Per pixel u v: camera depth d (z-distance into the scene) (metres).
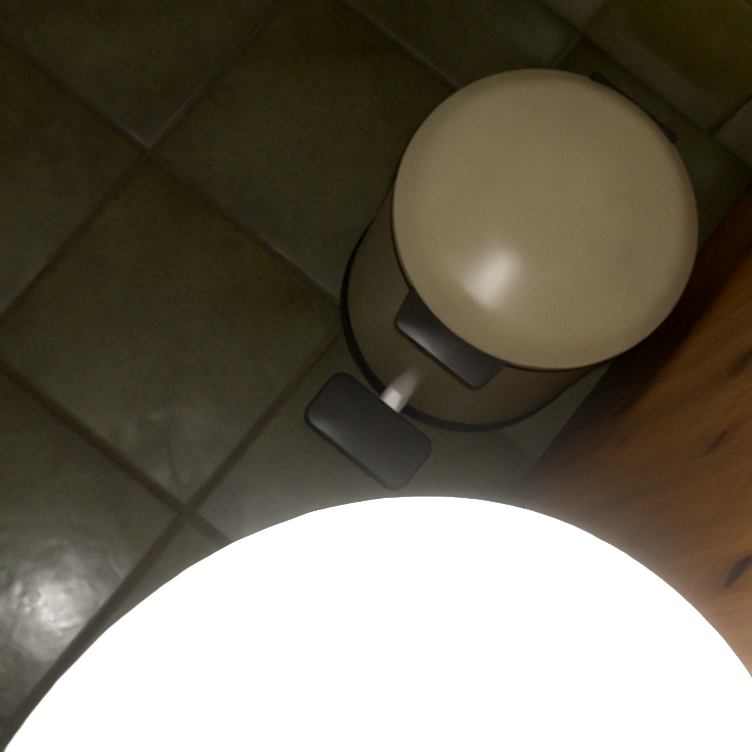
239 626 0.071
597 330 1.087
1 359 1.314
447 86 1.408
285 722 0.067
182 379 1.331
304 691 0.067
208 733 0.068
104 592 1.292
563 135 1.095
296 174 1.375
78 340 1.325
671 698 0.069
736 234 1.265
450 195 1.084
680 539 0.710
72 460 1.307
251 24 1.394
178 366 1.332
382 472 1.294
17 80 1.357
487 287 1.077
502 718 0.066
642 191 1.099
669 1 1.302
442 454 1.349
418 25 1.414
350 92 1.395
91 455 1.309
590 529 0.917
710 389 0.899
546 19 1.431
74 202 1.345
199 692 0.069
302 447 1.334
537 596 0.070
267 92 1.384
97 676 0.075
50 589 1.287
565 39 1.430
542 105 1.104
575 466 1.141
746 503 0.654
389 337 1.226
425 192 1.088
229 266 1.353
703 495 0.731
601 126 1.105
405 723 0.066
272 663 0.069
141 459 1.315
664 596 0.076
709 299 1.145
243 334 1.344
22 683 1.271
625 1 1.343
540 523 0.077
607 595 0.072
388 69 1.403
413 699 0.066
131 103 1.367
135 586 1.296
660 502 0.802
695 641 0.074
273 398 1.339
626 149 1.104
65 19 1.372
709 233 1.416
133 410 1.321
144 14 1.382
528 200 1.080
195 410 1.328
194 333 1.339
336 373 1.349
